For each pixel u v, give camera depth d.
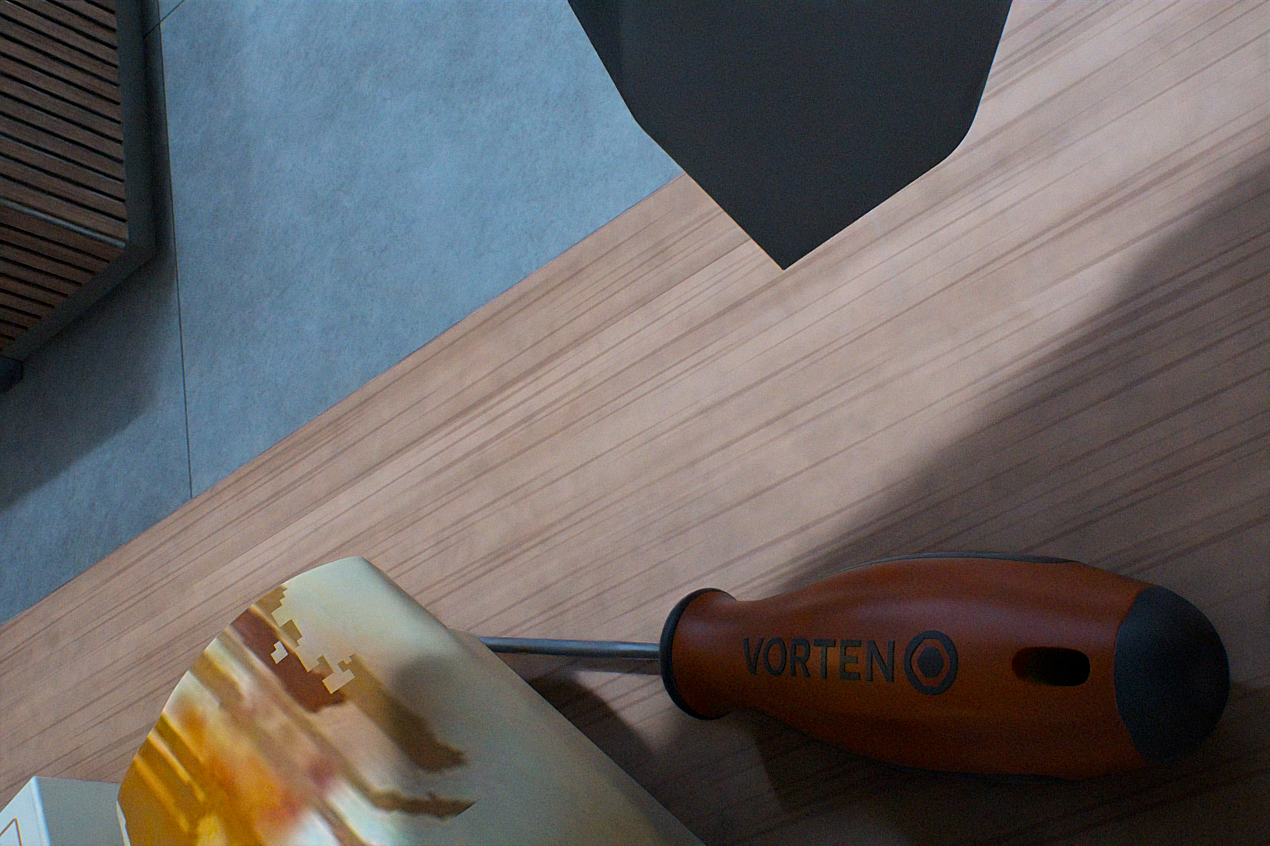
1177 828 0.197
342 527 0.313
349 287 1.991
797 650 0.209
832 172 0.086
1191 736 0.182
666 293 0.272
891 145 0.087
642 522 0.264
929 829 0.218
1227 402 0.205
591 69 1.798
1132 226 0.220
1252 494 0.200
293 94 2.172
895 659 0.197
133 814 0.215
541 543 0.277
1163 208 0.217
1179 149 0.218
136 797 0.215
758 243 0.089
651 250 0.277
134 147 2.358
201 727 0.211
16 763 0.367
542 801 0.193
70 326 2.409
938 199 0.241
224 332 2.144
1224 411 0.205
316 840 0.193
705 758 0.244
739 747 0.241
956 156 0.241
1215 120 0.215
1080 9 0.233
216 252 2.202
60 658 0.366
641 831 0.198
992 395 0.227
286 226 2.110
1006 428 0.225
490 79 1.909
